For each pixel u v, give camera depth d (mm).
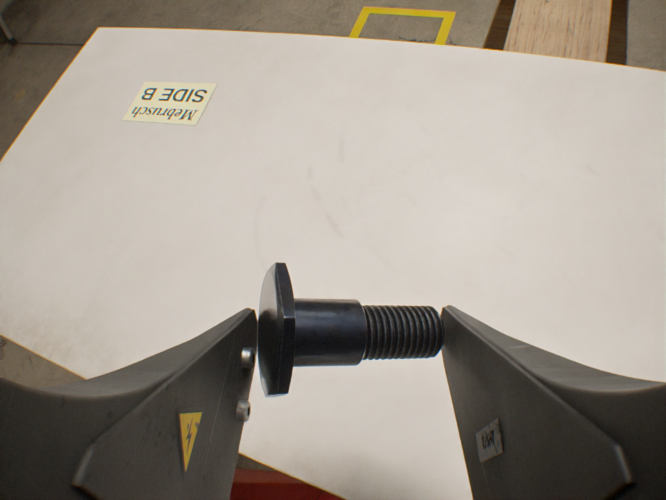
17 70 1839
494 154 264
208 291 268
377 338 129
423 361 222
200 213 294
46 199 336
